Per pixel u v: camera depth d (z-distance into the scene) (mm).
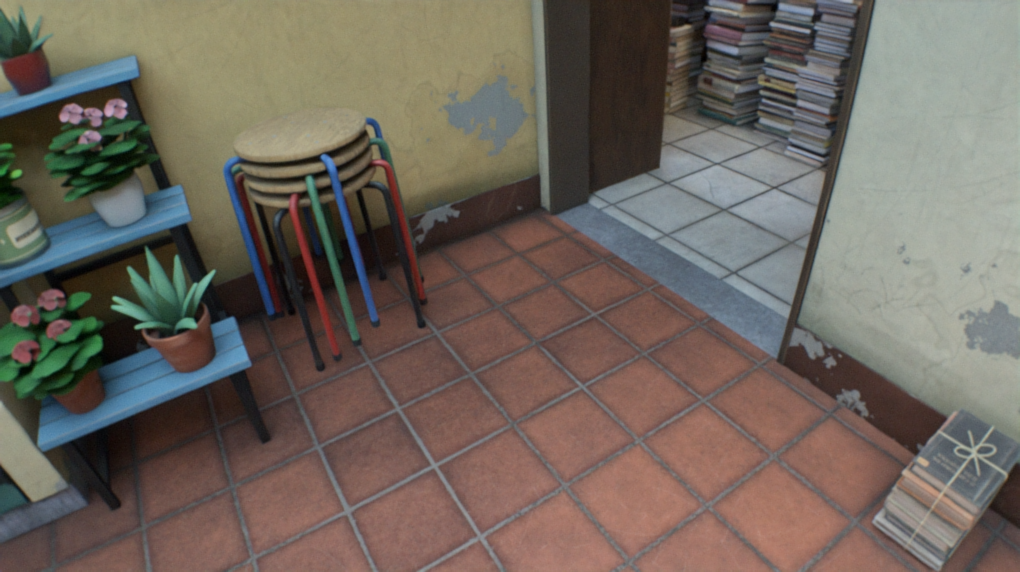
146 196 1235
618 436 1259
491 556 1054
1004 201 843
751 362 1413
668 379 1387
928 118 904
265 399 1425
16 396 969
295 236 1691
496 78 1798
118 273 1461
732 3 2421
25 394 969
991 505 1018
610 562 1027
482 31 1698
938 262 978
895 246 1042
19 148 1203
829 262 1185
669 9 1984
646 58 2035
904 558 970
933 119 898
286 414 1379
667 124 2736
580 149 2003
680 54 2708
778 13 2272
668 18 2001
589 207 2117
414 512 1140
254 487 1210
